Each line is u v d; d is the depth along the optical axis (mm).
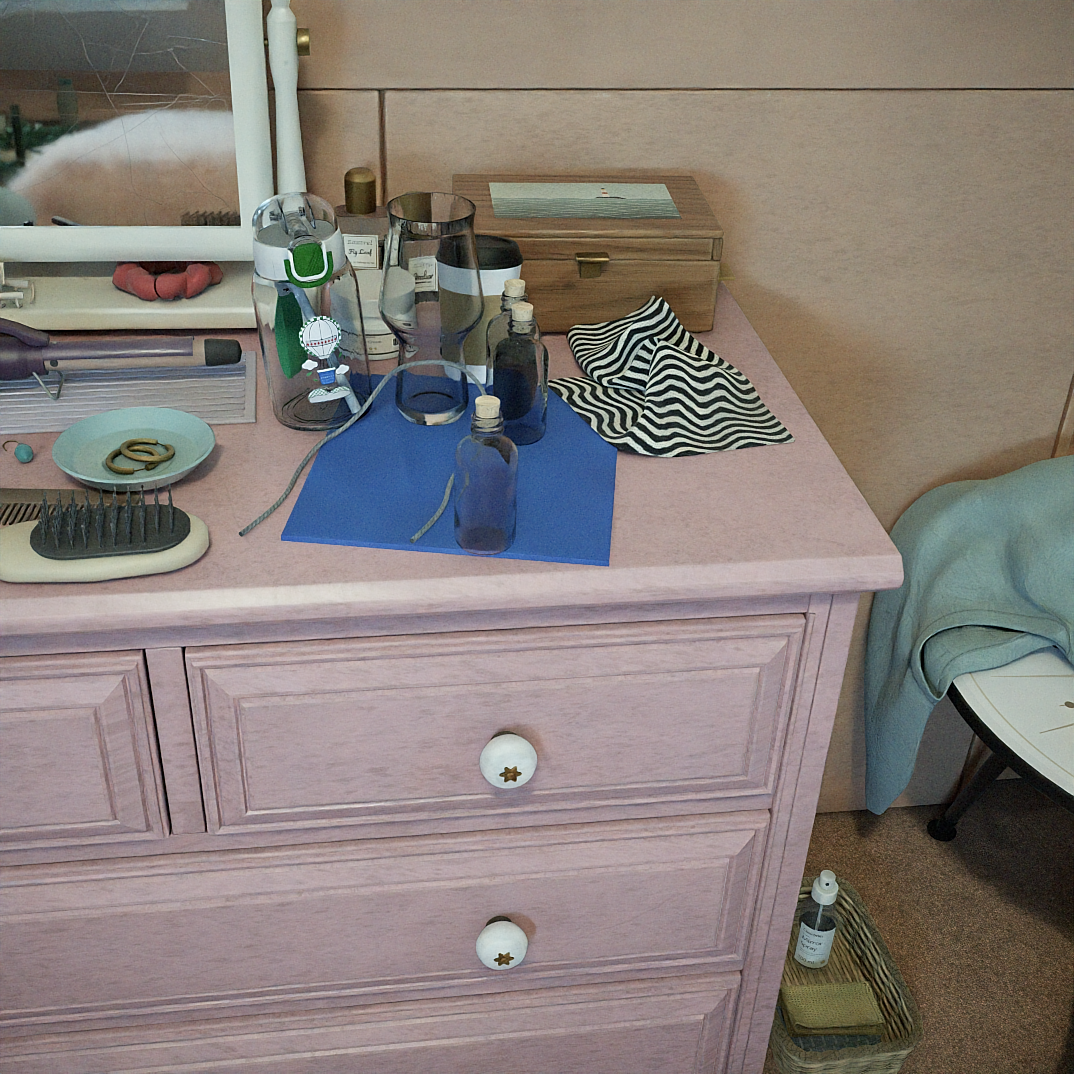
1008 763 1186
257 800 916
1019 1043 1495
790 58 1233
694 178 1282
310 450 973
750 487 952
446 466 953
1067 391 1472
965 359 1432
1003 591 1334
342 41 1171
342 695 880
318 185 1236
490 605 850
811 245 1336
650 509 922
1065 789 1144
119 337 1117
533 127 1234
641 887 1017
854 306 1380
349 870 974
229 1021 1058
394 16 1166
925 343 1415
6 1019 1010
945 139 1296
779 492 948
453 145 1233
